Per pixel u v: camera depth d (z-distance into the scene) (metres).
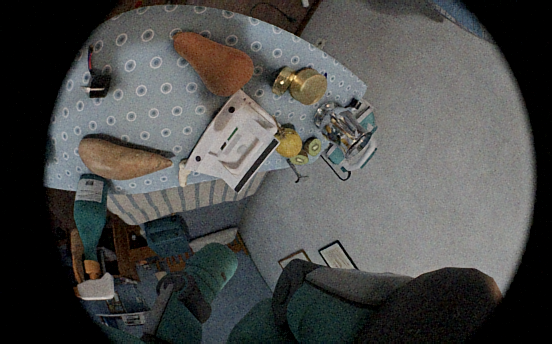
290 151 0.326
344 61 0.641
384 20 0.380
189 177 0.305
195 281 0.052
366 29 0.476
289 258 1.326
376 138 0.631
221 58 0.123
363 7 0.412
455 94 0.292
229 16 0.110
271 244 1.549
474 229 0.281
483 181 0.254
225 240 1.788
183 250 1.171
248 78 0.159
